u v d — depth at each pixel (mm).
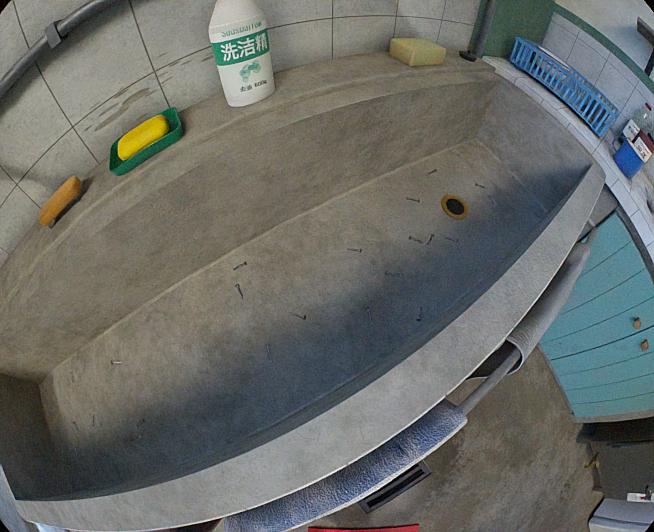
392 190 527
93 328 366
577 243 332
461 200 519
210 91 327
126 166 258
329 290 439
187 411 349
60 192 225
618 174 331
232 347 398
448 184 540
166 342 397
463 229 490
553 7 332
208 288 440
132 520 113
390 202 514
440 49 361
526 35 475
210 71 297
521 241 479
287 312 423
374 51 405
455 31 411
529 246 241
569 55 442
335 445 166
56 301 258
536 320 269
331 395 320
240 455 161
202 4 194
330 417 176
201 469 158
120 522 107
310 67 368
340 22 319
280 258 463
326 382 378
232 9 183
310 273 451
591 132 399
